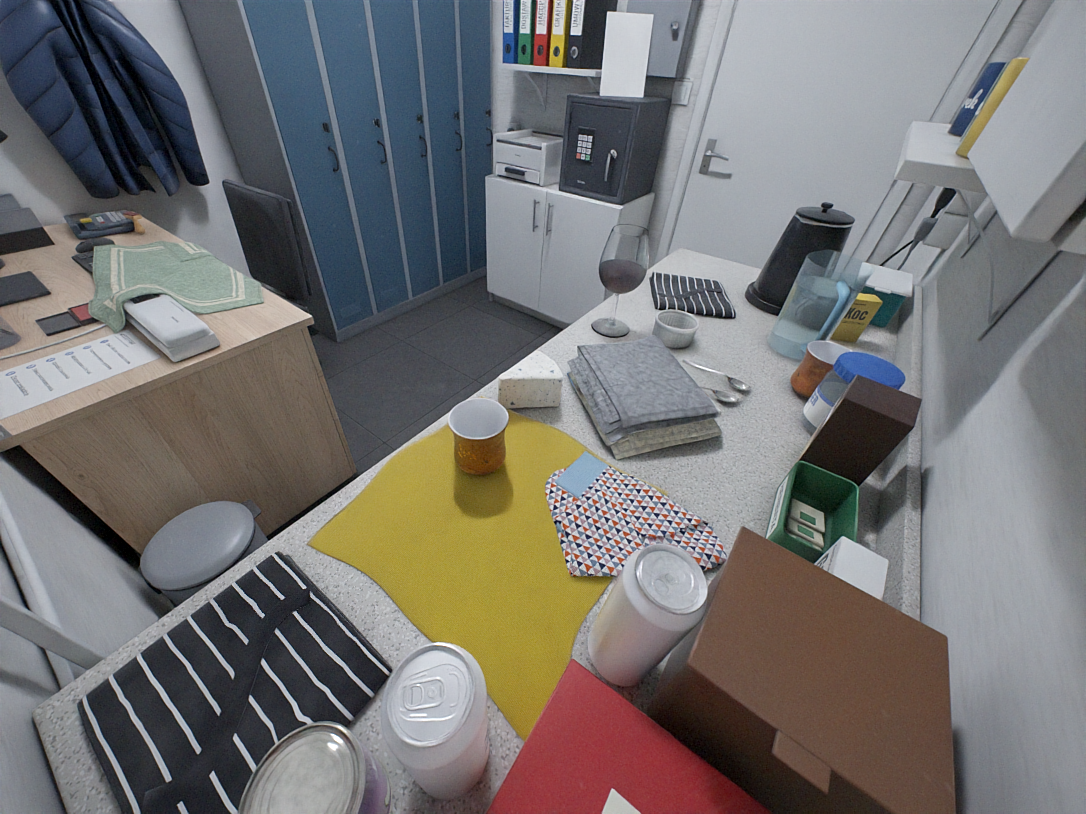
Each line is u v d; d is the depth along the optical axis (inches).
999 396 18.56
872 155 66.25
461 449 21.62
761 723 10.52
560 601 18.01
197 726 13.98
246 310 48.15
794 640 11.51
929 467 21.34
